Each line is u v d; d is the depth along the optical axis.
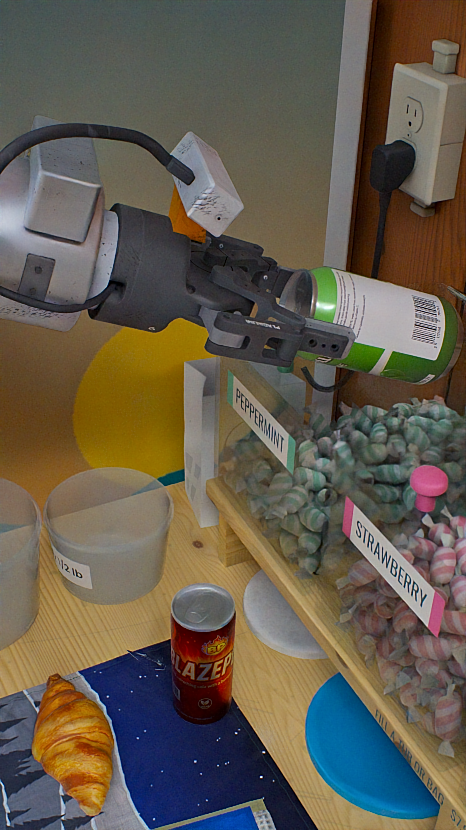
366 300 0.648
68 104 0.852
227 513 0.930
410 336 0.660
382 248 1.081
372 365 0.668
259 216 1.006
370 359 0.662
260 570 0.990
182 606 0.794
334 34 0.935
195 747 0.821
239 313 0.595
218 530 1.053
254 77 0.920
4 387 0.972
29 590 0.970
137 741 0.824
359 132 1.069
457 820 0.672
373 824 0.767
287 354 0.606
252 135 0.952
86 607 0.953
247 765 0.807
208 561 1.012
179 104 0.900
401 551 0.763
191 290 0.602
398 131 0.942
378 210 1.070
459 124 0.901
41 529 1.046
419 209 0.975
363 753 0.813
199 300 0.602
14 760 0.805
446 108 0.885
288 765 0.810
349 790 0.781
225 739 0.828
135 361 1.030
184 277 0.597
